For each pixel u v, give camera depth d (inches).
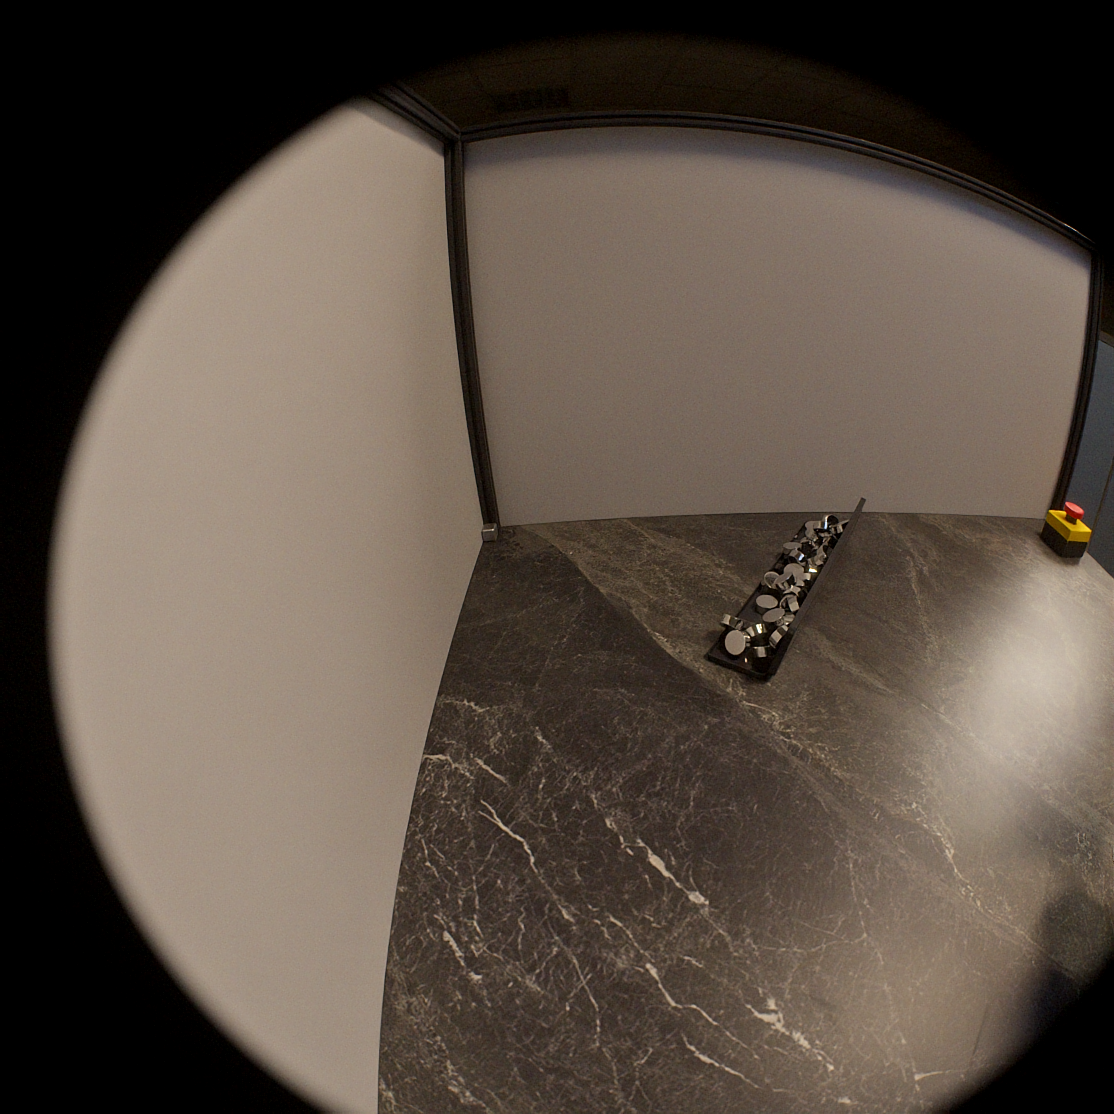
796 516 29.25
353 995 8.54
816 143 16.26
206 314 5.49
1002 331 22.20
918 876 12.42
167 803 4.94
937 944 10.56
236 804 6.73
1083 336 21.42
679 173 17.87
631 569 25.17
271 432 8.40
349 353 11.50
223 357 6.33
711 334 23.20
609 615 22.46
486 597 23.72
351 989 8.56
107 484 4.03
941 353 23.48
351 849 10.65
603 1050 9.28
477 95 80.26
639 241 20.09
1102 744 14.79
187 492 5.97
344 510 12.06
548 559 26.08
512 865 13.57
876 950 10.83
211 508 6.68
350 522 12.42
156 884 4.14
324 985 7.59
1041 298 20.38
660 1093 8.28
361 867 10.93
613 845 14.15
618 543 27.09
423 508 18.34
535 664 20.19
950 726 16.77
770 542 26.95
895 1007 9.35
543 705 18.52
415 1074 8.16
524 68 67.43
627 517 29.22
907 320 22.43
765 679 19.25
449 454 21.60
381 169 10.51
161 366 4.72
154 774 4.80
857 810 14.54
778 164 17.40
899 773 15.45
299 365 9.10
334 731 10.91
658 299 21.99
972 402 25.24
